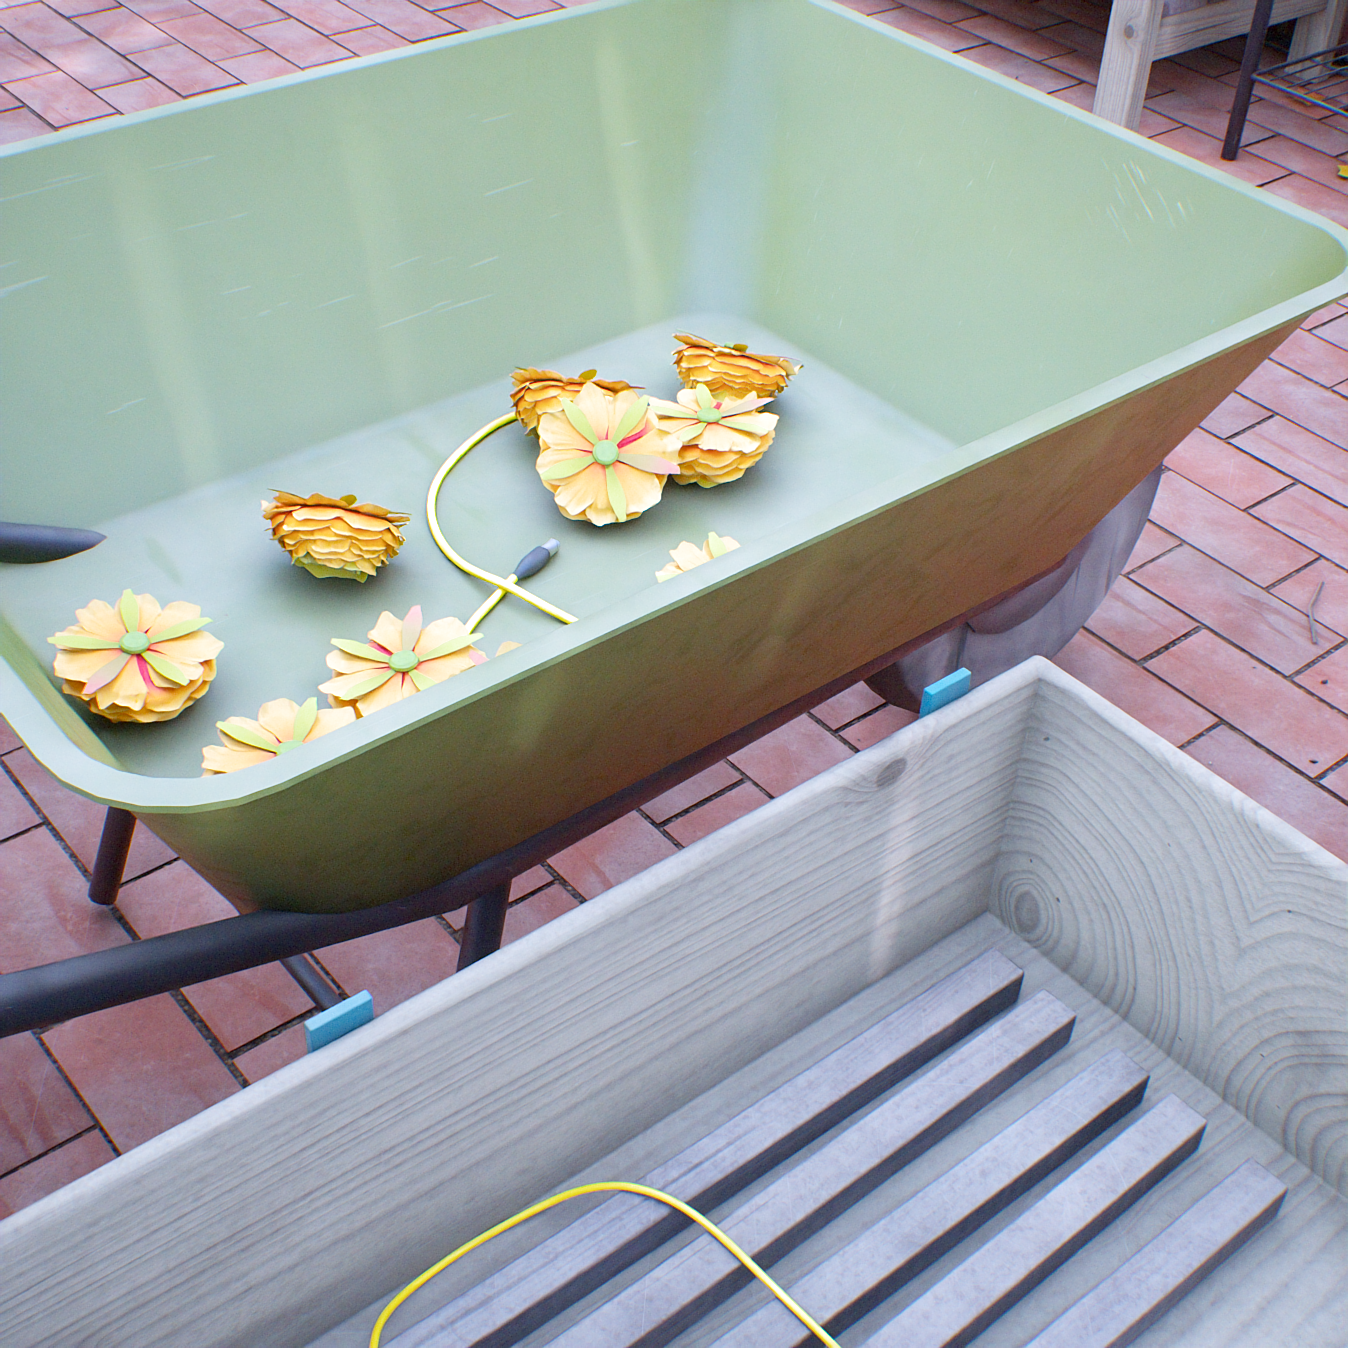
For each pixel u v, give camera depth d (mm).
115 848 1422
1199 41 2770
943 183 1373
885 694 1601
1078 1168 908
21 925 1452
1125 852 961
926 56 1378
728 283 1515
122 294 1232
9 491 1210
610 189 1453
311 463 1327
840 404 1423
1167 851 935
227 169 1261
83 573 1214
